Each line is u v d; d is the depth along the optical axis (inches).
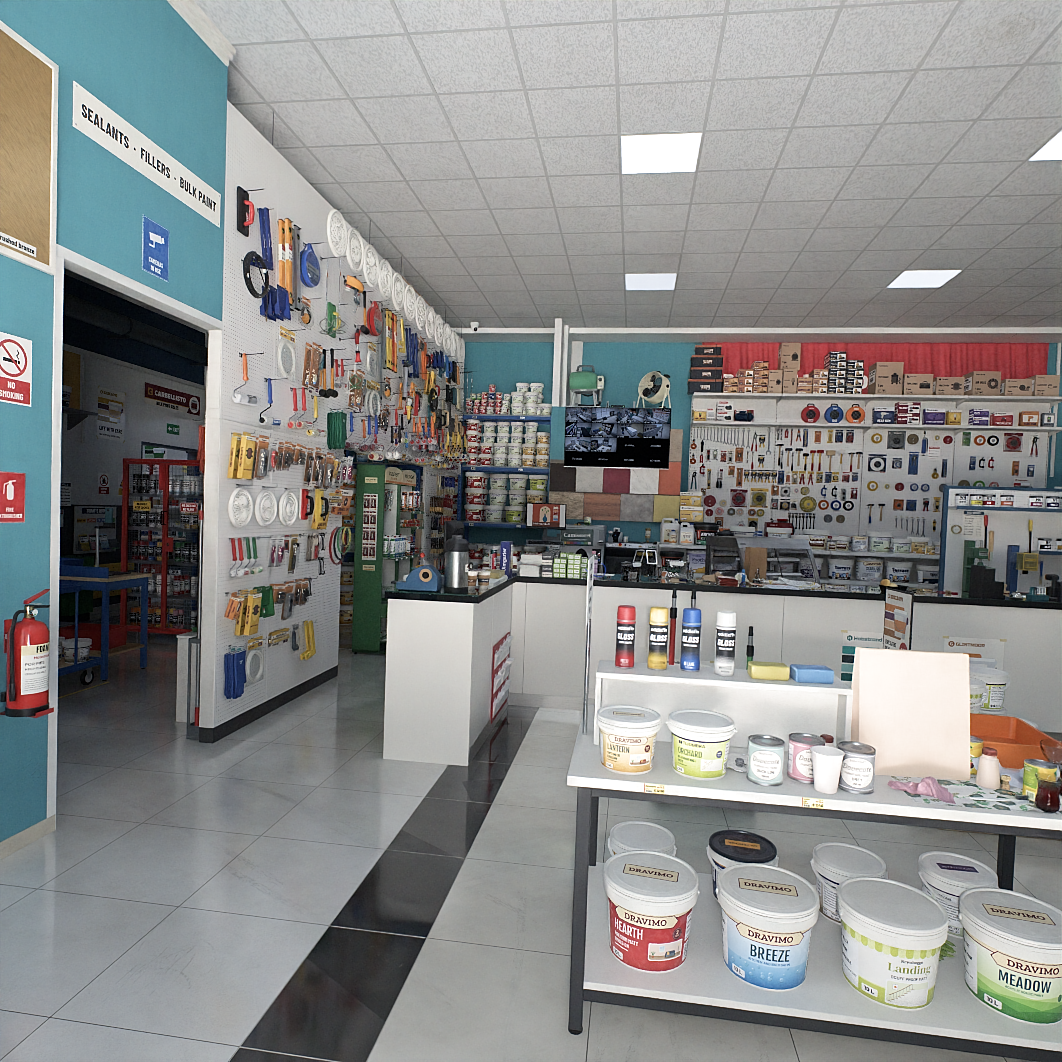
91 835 127.20
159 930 99.98
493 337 434.74
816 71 171.28
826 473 416.74
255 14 158.46
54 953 94.15
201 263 164.88
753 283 327.10
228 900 108.10
